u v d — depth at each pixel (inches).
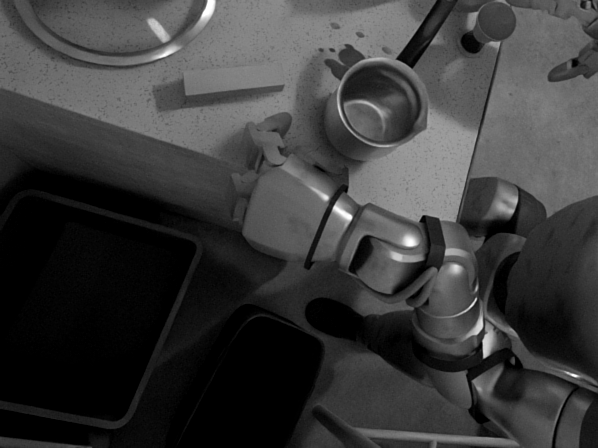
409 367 32.58
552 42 76.15
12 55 21.04
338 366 54.21
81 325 47.38
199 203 38.28
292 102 24.60
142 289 49.80
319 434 51.91
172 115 22.57
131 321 48.80
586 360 20.54
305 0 26.25
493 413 20.75
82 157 31.82
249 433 49.71
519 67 72.82
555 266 24.49
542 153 70.31
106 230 49.97
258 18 25.12
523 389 20.28
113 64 21.95
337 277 56.57
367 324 46.12
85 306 47.87
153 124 22.20
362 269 18.59
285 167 18.26
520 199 35.86
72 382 42.40
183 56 23.40
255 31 24.89
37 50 21.41
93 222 46.41
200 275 51.98
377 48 26.95
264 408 50.68
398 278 18.36
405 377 56.27
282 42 25.22
